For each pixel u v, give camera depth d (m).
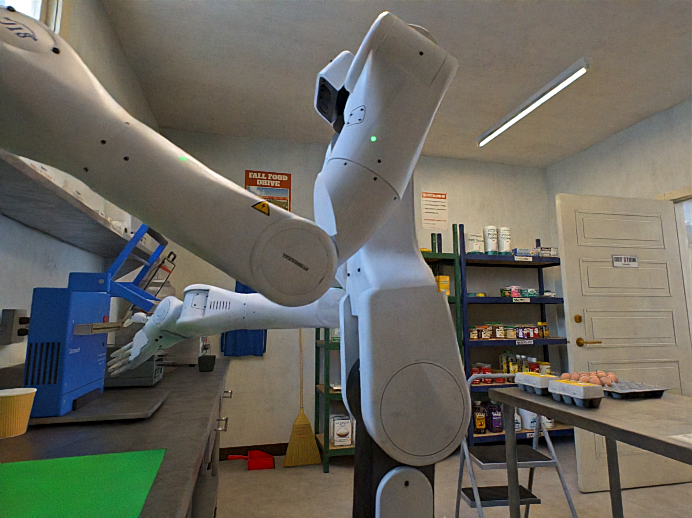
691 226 11.050
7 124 0.335
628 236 2.964
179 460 0.732
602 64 2.621
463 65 2.628
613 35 2.350
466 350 3.410
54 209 1.227
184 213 0.360
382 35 0.421
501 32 2.323
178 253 3.372
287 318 0.858
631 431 1.054
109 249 1.961
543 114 3.271
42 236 1.558
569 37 2.366
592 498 2.552
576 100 3.059
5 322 1.311
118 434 0.894
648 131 3.325
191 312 0.846
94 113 0.343
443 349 0.576
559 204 2.898
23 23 0.340
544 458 1.949
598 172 3.787
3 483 0.627
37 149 0.347
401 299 0.573
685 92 2.953
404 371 0.559
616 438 1.095
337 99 0.679
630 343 2.840
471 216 4.140
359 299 0.599
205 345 2.246
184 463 0.717
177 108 3.163
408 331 0.568
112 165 0.344
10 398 0.873
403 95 0.420
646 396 1.497
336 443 3.086
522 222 4.288
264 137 3.680
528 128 3.515
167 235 0.378
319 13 2.174
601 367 2.766
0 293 1.302
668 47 2.456
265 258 0.372
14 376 1.356
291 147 3.755
